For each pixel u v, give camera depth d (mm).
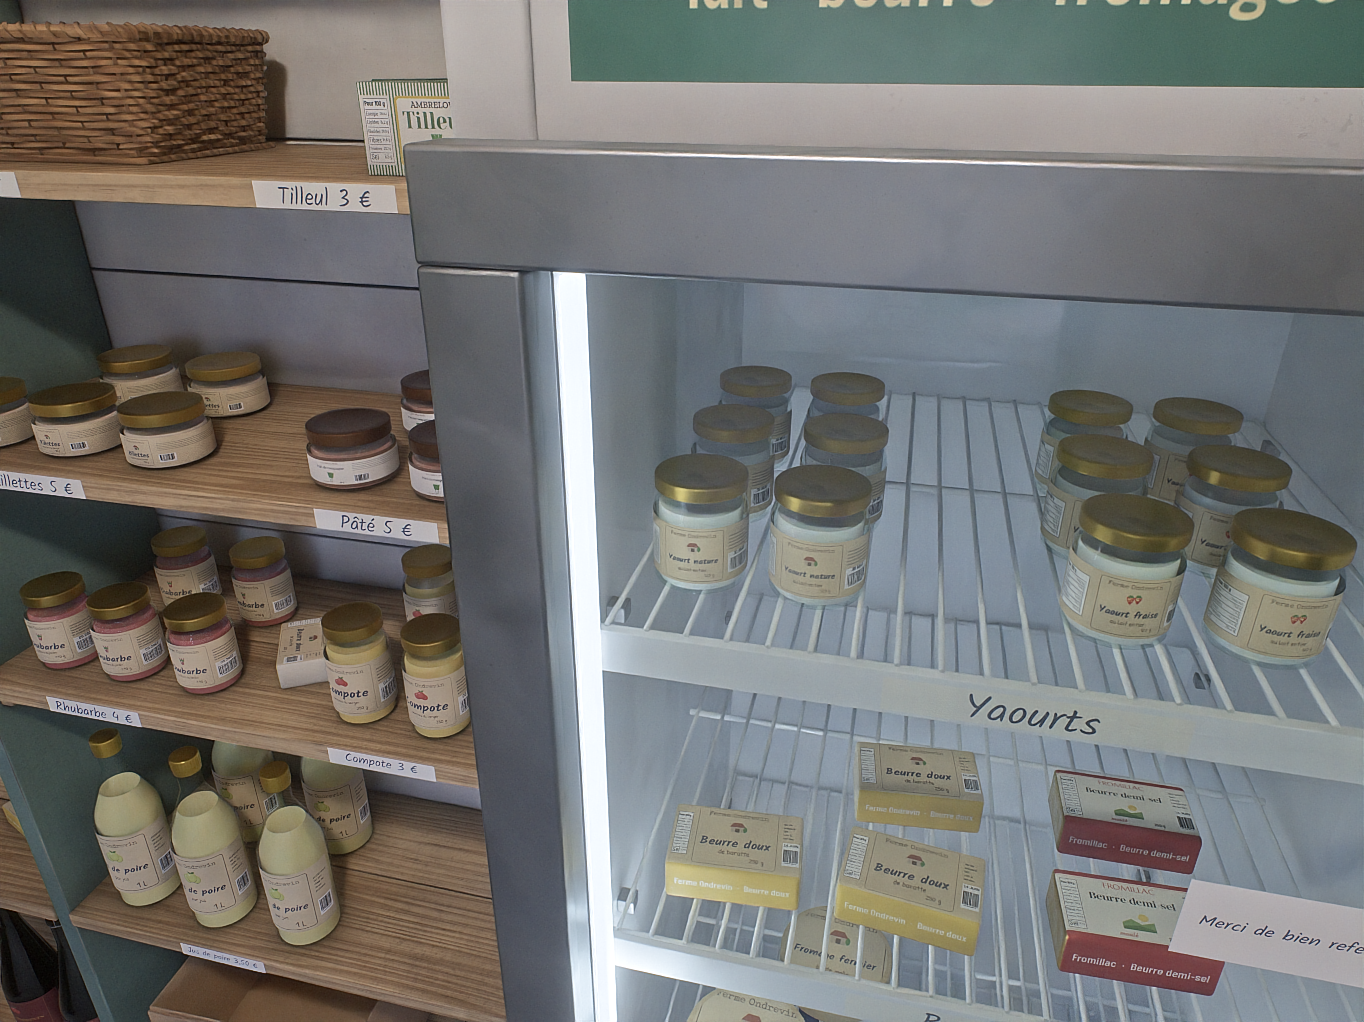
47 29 794
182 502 929
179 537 1250
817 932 950
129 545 1342
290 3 1023
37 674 1146
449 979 1214
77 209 1201
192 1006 1509
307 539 1342
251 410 1111
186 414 958
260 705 1092
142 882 1292
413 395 1022
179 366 1266
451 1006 1180
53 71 818
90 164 858
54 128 853
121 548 1329
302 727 1056
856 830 703
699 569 570
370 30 1015
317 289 1165
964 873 666
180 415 953
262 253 1163
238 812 1390
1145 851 709
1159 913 635
